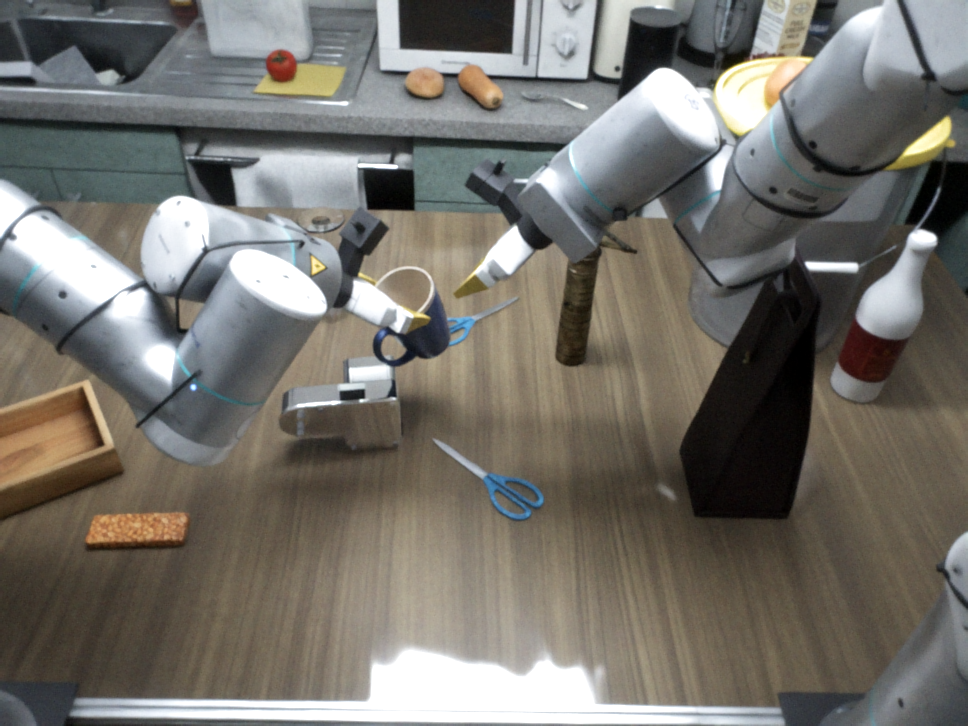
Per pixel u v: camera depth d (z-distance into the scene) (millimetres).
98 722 856
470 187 925
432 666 922
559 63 1790
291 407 1079
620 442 1184
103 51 2056
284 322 751
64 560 1008
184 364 775
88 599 969
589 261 1166
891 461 1174
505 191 921
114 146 1761
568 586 1004
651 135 782
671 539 1061
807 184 698
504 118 1689
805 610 990
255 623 954
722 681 920
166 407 784
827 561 1044
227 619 956
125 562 1008
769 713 874
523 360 1308
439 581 1003
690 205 862
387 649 935
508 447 1170
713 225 828
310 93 1737
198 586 987
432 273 1474
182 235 773
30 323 786
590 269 1178
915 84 539
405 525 1063
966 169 1923
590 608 983
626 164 807
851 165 659
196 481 1106
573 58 1782
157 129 1731
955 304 1457
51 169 1809
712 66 1911
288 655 926
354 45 1954
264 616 961
